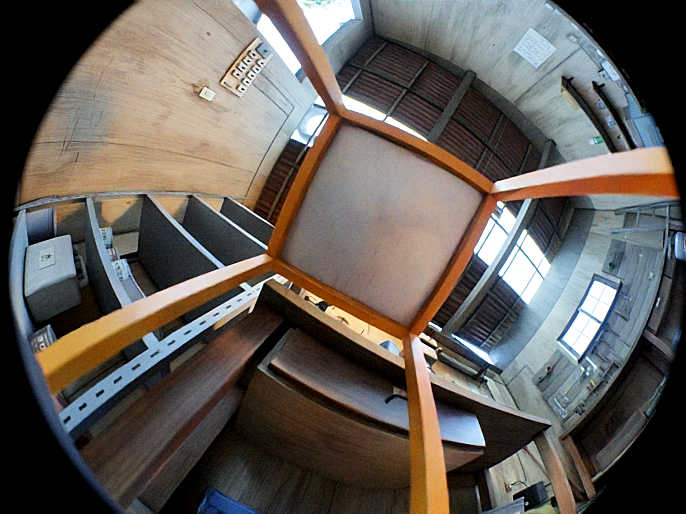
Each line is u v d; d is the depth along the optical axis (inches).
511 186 9.46
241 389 20.75
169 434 3.85
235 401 18.66
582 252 57.42
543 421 15.57
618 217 29.16
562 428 25.32
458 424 13.31
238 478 11.47
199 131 35.64
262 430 14.07
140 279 25.13
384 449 11.69
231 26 15.61
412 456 6.11
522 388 62.18
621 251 26.90
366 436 11.42
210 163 47.38
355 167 15.10
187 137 33.35
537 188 6.97
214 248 37.68
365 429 11.17
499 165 74.05
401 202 15.15
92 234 9.36
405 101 70.01
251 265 14.10
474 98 63.70
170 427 4.17
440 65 58.09
